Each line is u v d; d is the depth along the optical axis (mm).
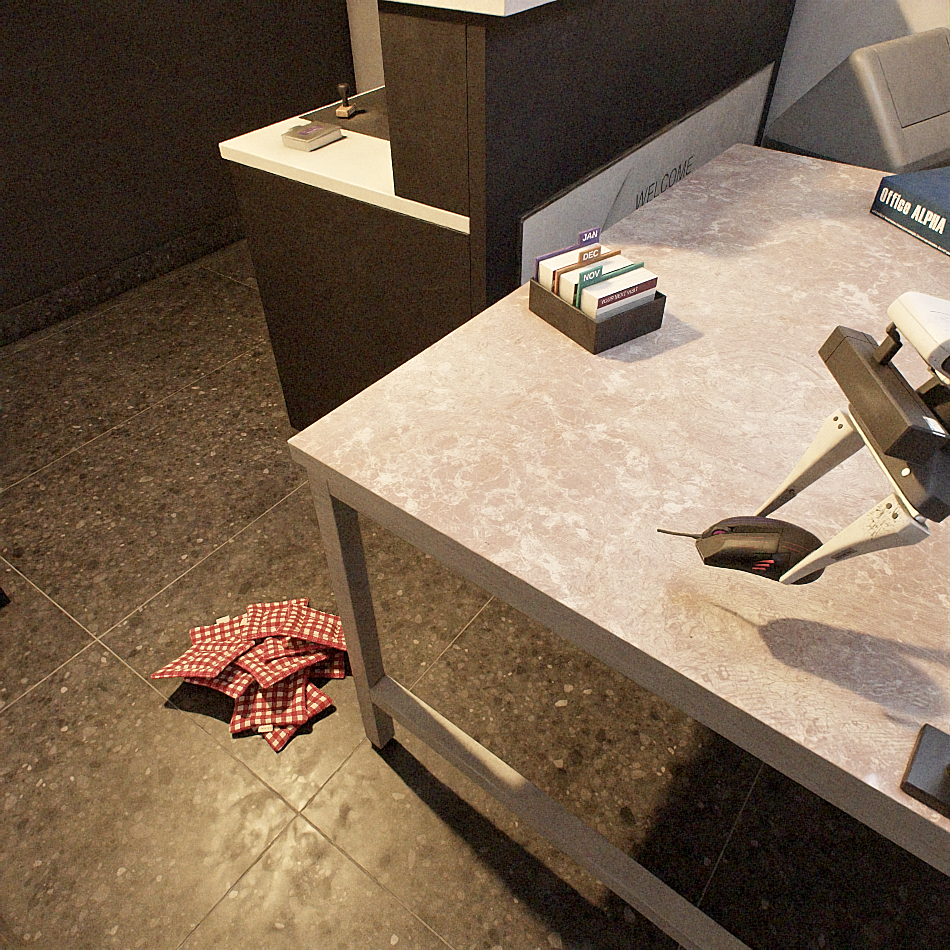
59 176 2313
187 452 1961
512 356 982
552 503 772
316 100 2984
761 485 787
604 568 705
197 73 2541
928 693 602
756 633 647
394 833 1221
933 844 538
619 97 1427
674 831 1217
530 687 1418
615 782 1278
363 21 2920
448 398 914
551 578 697
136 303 2566
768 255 1187
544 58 1180
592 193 1476
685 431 857
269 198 1540
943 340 448
